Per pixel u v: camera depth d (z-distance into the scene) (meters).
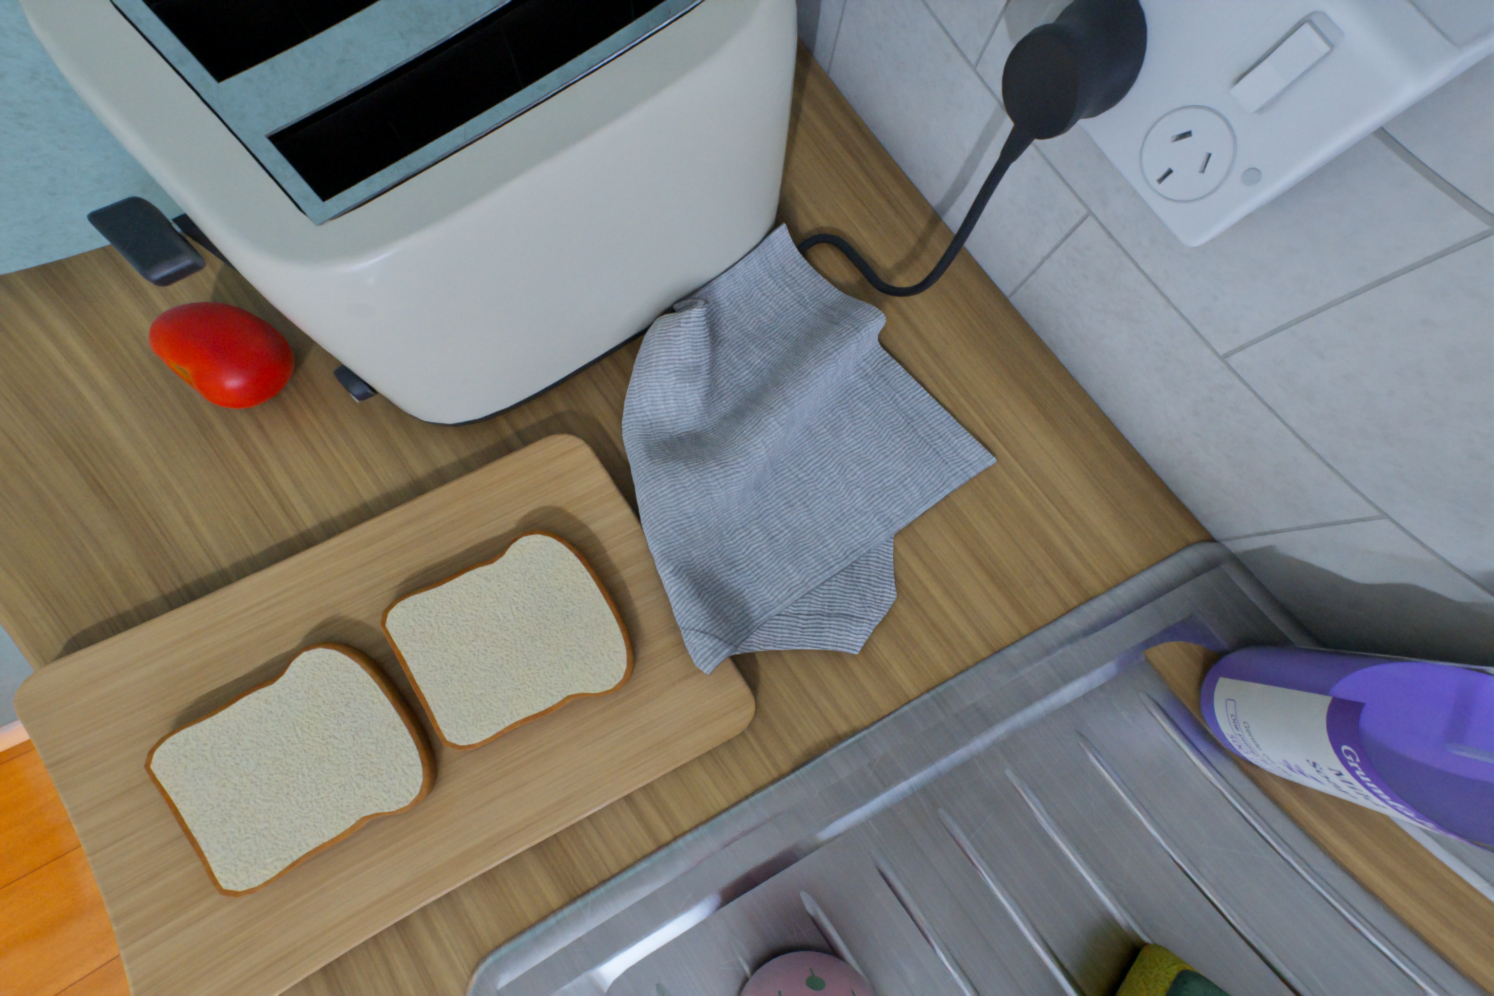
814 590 0.457
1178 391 0.418
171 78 0.304
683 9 0.309
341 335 0.334
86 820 0.425
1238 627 0.457
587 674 0.425
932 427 0.476
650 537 0.440
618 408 0.482
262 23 0.330
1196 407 0.415
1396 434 0.342
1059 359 0.487
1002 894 0.435
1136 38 0.292
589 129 0.302
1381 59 0.253
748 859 0.433
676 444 0.462
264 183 0.298
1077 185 0.393
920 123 0.468
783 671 0.454
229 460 0.475
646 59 0.307
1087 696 0.456
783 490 0.466
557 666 0.425
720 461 0.446
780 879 0.438
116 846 0.423
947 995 0.429
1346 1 0.255
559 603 0.431
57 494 0.471
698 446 0.461
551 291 0.371
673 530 0.438
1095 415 0.482
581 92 0.305
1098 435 0.479
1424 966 0.437
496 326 0.371
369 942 0.429
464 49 0.315
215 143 0.301
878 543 0.462
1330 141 0.268
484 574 0.434
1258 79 0.271
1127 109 0.312
